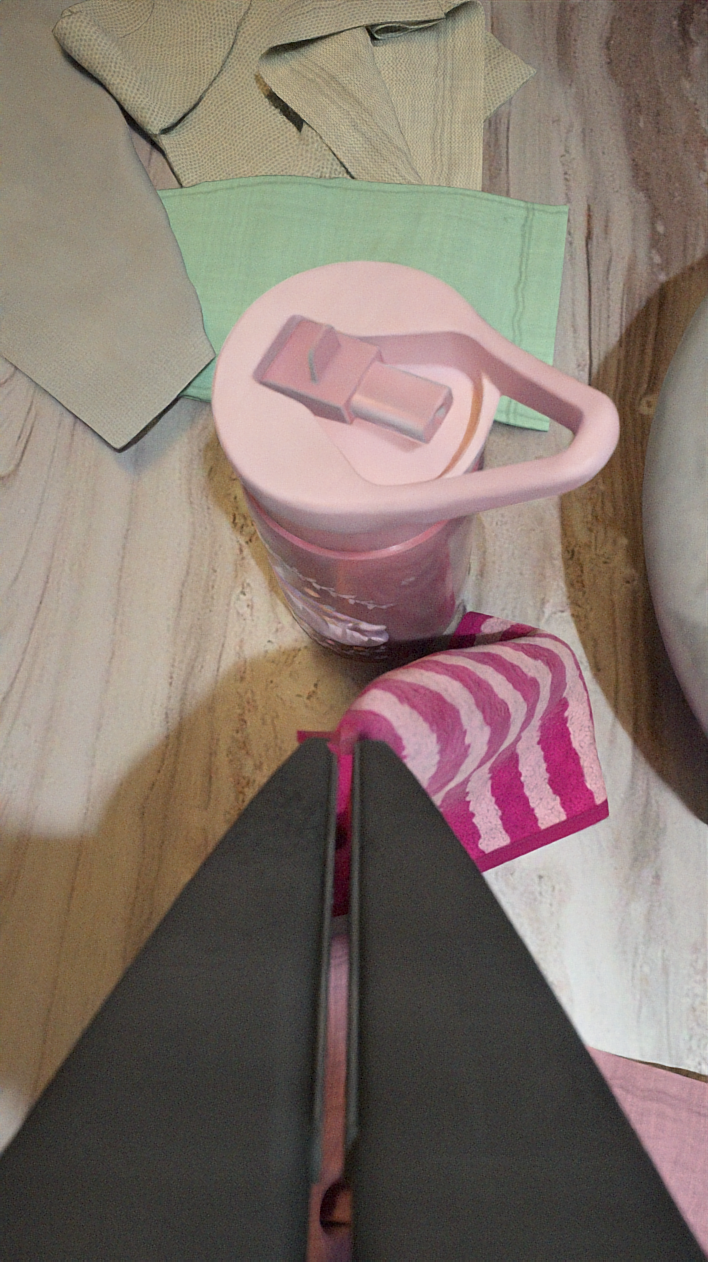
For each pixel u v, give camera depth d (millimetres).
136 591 374
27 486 388
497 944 117
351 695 357
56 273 403
